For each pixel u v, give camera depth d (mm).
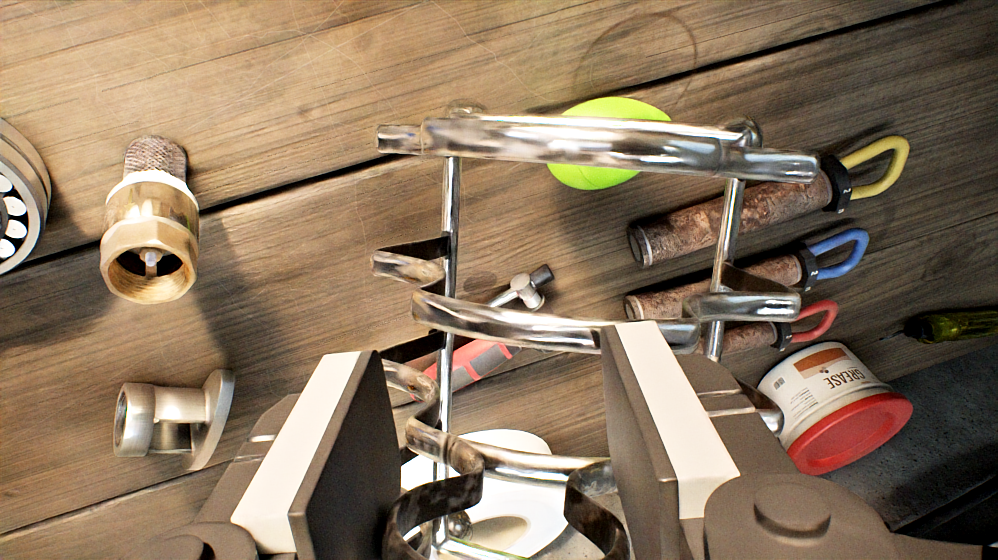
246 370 404
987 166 476
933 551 50
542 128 96
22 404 371
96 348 358
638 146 94
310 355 411
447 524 191
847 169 401
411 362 445
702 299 120
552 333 99
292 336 395
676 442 61
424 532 134
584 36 309
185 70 267
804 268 455
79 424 395
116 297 338
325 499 64
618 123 164
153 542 55
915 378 705
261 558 59
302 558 60
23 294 320
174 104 276
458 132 101
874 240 502
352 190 334
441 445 109
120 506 465
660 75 338
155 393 371
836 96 384
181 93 274
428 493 91
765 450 65
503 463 104
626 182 385
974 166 472
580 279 434
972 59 394
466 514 201
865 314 581
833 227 475
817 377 567
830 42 355
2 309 323
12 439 388
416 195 348
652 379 73
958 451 650
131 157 274
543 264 414
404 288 394
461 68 303
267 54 273
